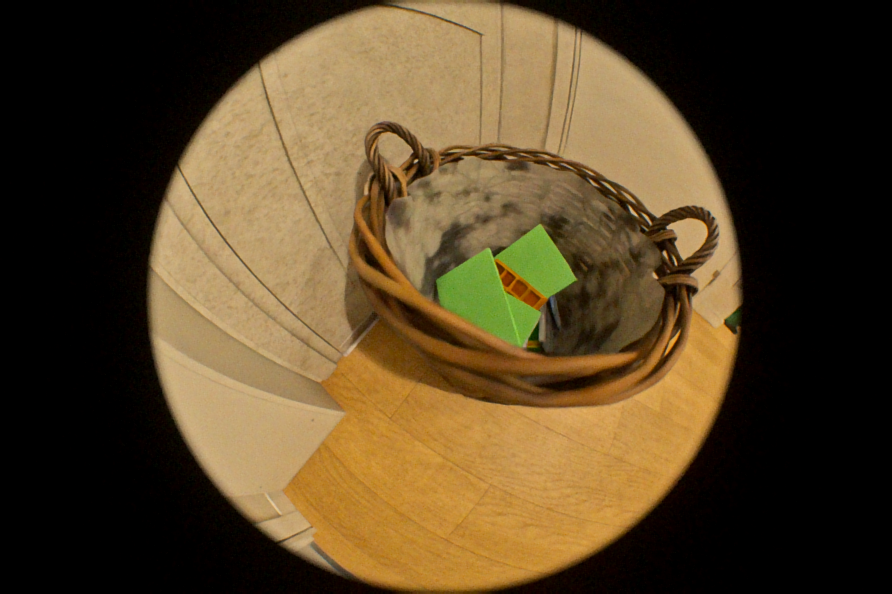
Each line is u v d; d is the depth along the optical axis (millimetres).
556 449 368
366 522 273
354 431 422
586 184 344
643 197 487
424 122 386
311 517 253
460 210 487
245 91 85
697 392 321
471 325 138
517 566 175
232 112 91
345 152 286
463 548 232
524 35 288
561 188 399
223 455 132
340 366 528
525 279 453
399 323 148
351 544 221
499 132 684
